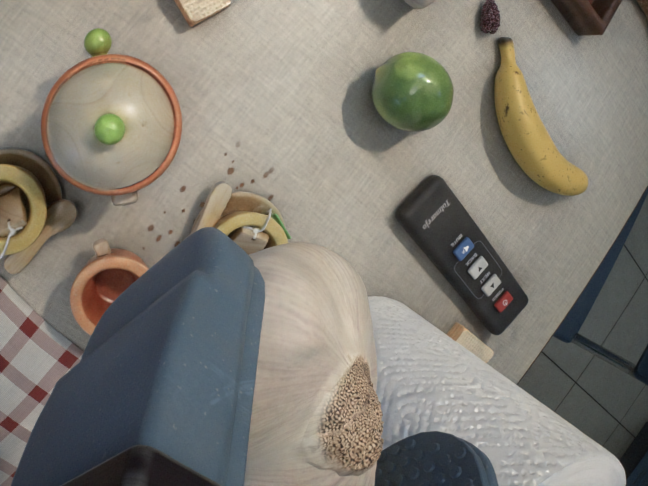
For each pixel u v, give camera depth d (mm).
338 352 100
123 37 305
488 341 483
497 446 238
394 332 356
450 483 110
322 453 98
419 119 342
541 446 230
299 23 343
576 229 489
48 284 328
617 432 1940
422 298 440
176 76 324
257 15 331
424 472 117
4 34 276
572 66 437
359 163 387
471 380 293
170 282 78
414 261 427
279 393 91
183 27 317
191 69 326
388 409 297
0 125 291
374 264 414
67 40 293
